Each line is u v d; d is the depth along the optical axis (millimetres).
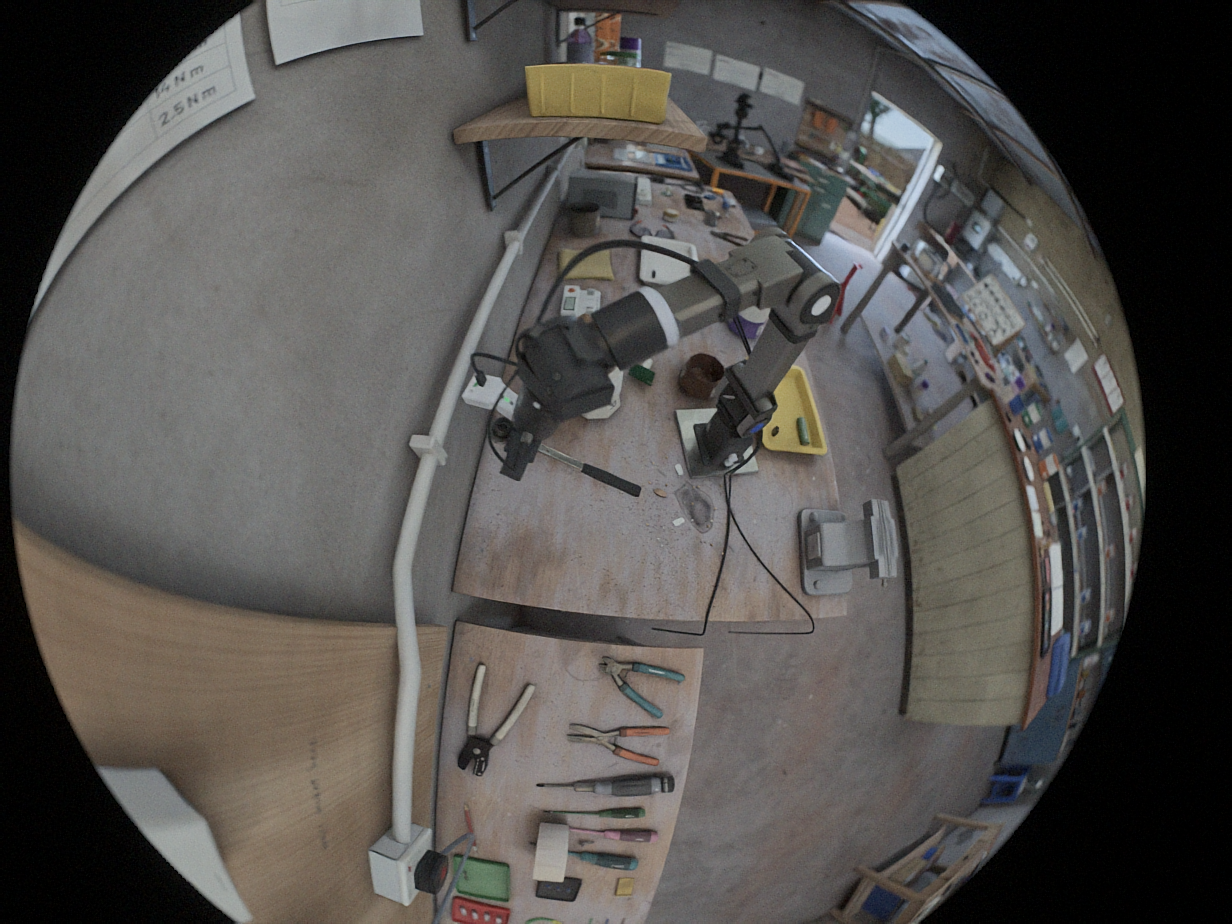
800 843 751
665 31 1171
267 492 172
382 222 234
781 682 1165
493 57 257
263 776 86
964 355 2221
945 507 1077
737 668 1206
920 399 1587
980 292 892
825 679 1149
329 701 172
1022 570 512
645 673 534
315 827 104
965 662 691
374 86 129
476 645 550
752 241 275
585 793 437
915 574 1218
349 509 272
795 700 1123
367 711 219
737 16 803
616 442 657
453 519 544
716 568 562
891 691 1066
